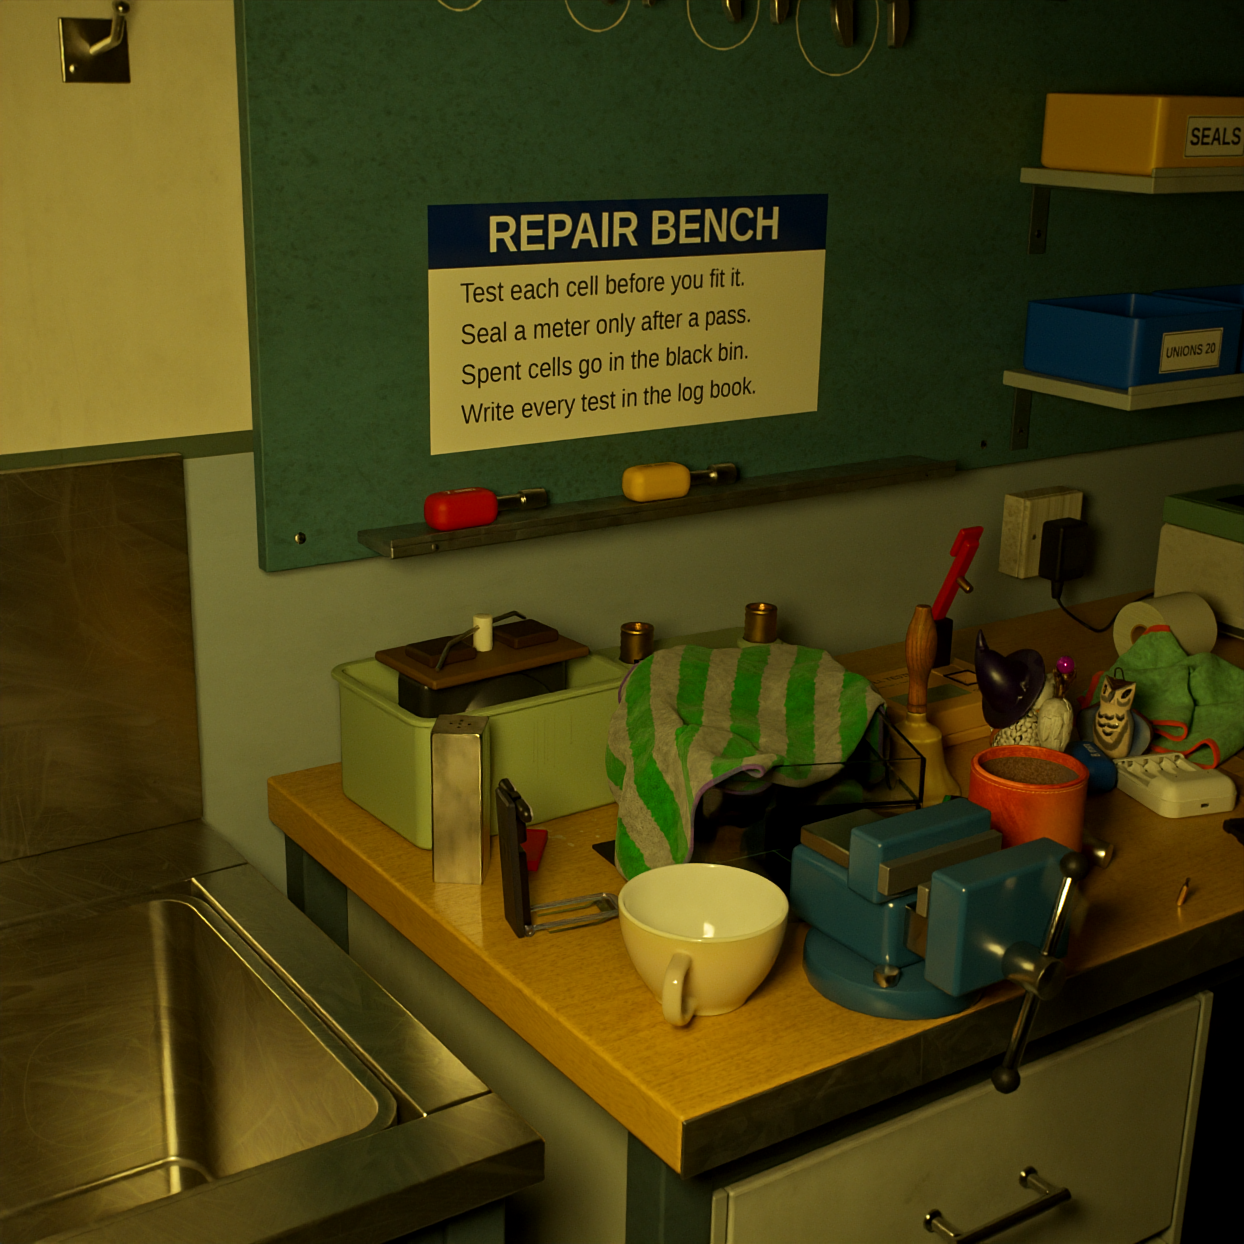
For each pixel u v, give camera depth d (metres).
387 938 1.452
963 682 1.637
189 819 1.445
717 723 1.318
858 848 1.113
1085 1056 1.279
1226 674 1.682
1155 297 1.863
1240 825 1.413
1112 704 1.536
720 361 1.615
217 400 1.393
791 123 1.590
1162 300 1.856
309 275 1.369
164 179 1.324
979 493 1.906
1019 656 1.485
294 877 1.496
